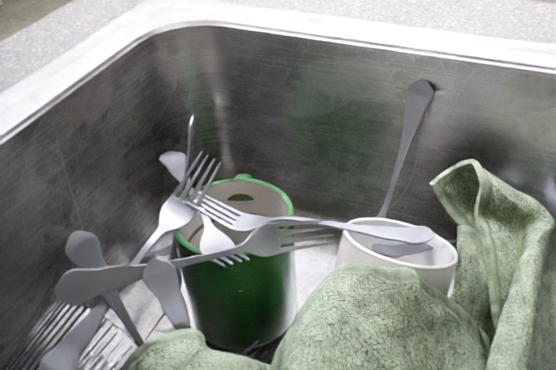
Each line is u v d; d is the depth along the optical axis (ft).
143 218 1.689
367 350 1.158
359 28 1.615
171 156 1.604
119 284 1.156
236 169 1.886
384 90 1.599
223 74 1.730
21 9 9.400
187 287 1.431
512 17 1.689
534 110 1.497
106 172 1.519
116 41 1.557
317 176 1.805
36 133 1.292
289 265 1.428
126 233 1.626
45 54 1.518
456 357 1.254
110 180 1.537
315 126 1.721
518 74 1.466
